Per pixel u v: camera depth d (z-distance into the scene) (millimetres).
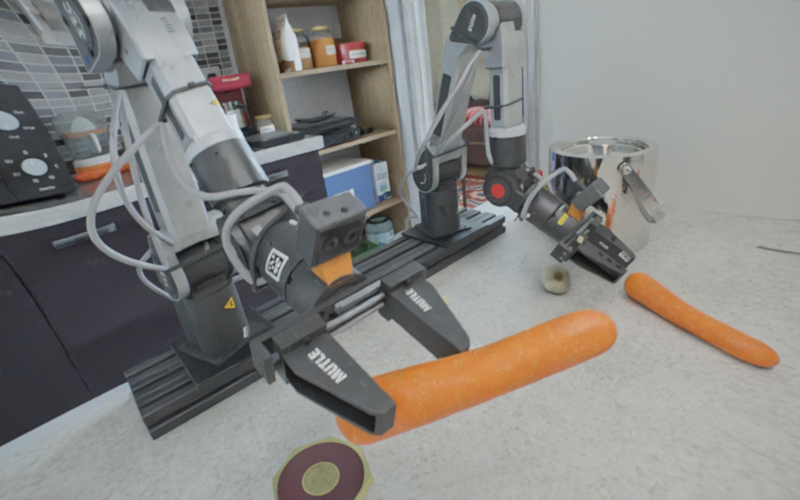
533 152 1099
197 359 548
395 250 799
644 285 582
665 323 553
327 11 1979
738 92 763
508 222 951
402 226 2240
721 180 823
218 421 501
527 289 682
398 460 420
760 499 356
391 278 319
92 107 1437
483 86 4675
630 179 671
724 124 790
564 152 733
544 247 812
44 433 531
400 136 2015
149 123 450
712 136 808
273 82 1564
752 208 805
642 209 707
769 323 531
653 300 564
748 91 755
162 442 478
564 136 1048
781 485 367
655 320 562
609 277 590
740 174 799
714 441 393
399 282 316
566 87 999
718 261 676
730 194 820
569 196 736
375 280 325
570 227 610
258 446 458
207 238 520
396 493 386
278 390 540
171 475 434
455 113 644
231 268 551
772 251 686
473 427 445
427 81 1900
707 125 808
